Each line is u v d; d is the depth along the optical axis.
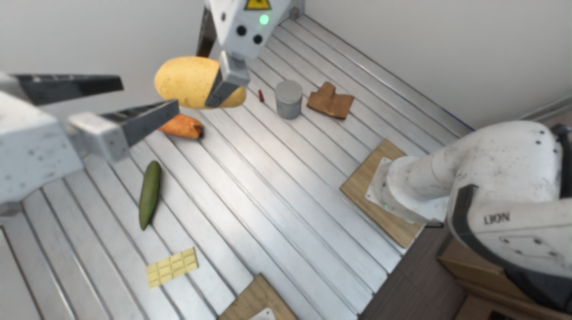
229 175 0.491
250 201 0.457
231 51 0.153
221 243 0.426
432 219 0.370
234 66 0.153
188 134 0.476
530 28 0.334
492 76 0.418
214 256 0.417
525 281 0.681
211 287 0.397
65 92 0.138
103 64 0.391
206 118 0.535
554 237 0.113
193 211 0.449
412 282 1.051
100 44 0.366
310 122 0.544
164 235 0.431
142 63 0.441
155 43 0.432
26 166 0.084
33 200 0.455
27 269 0.406
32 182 0.088
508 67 0.389
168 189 0.466
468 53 0.421
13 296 0.369
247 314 0.368
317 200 0.459
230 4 0.128
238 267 0.410
